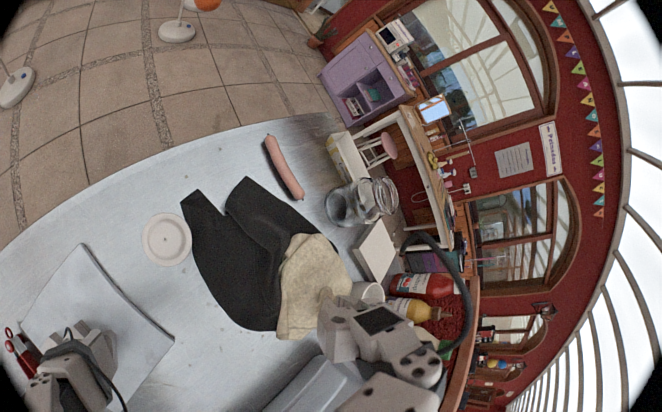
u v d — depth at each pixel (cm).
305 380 19.6
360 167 42.2
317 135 37.8
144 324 10.4
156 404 6.7
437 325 33.8
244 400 14.7
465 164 170.6
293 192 29.0
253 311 18.8
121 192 12.4
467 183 176.2
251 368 17.7
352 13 153.0
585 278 74.4
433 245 6.3
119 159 53.6
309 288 22.1
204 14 91.1
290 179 28.4
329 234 34.2
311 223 31.0
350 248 37.4
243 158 25.4
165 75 72.7
